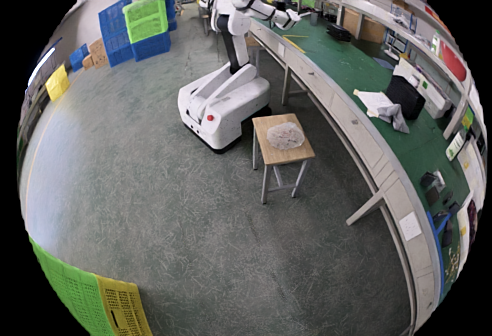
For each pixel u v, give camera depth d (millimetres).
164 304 803
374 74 852
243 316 802
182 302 830
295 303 844
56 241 843
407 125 605
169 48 2874
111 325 362
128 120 1722
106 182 1282
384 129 578
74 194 1180
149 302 792
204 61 2414
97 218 1087
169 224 1125
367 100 676
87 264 839
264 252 1041
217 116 1163
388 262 919
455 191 403
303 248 1048
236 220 1159
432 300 194
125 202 1193
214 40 2988
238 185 1303
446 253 270
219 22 966
